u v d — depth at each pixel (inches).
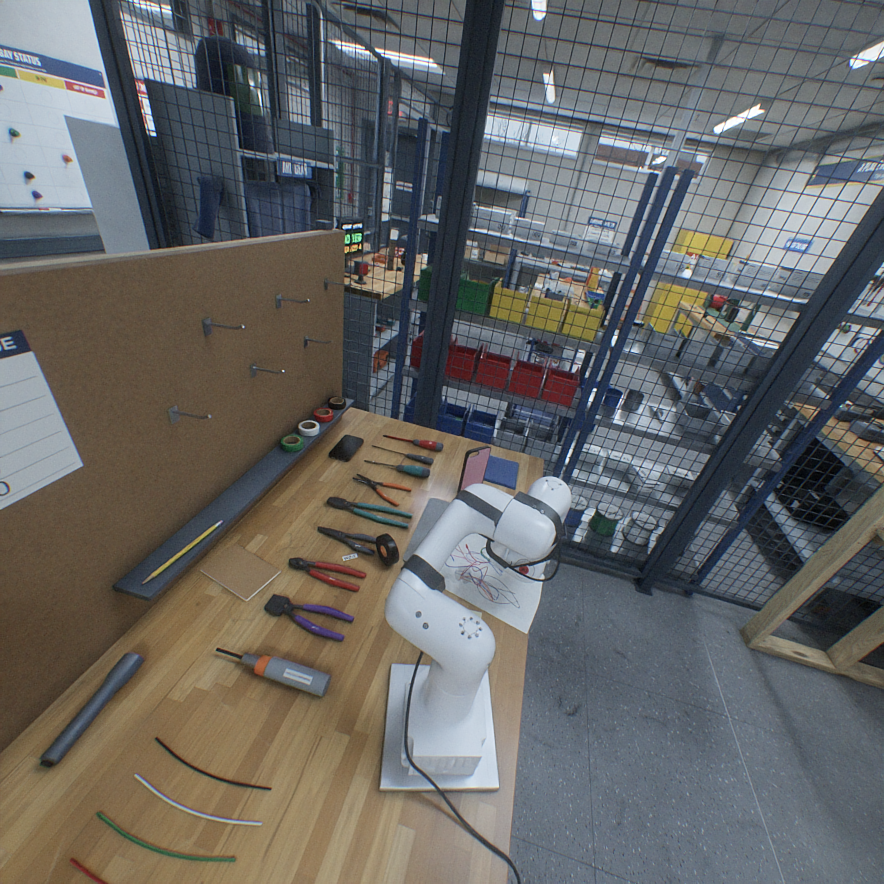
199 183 65.29
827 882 52.51
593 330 63.21
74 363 21.04
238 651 29.40
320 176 92.64
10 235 100.25
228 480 35.97
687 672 72.97
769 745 65.07
